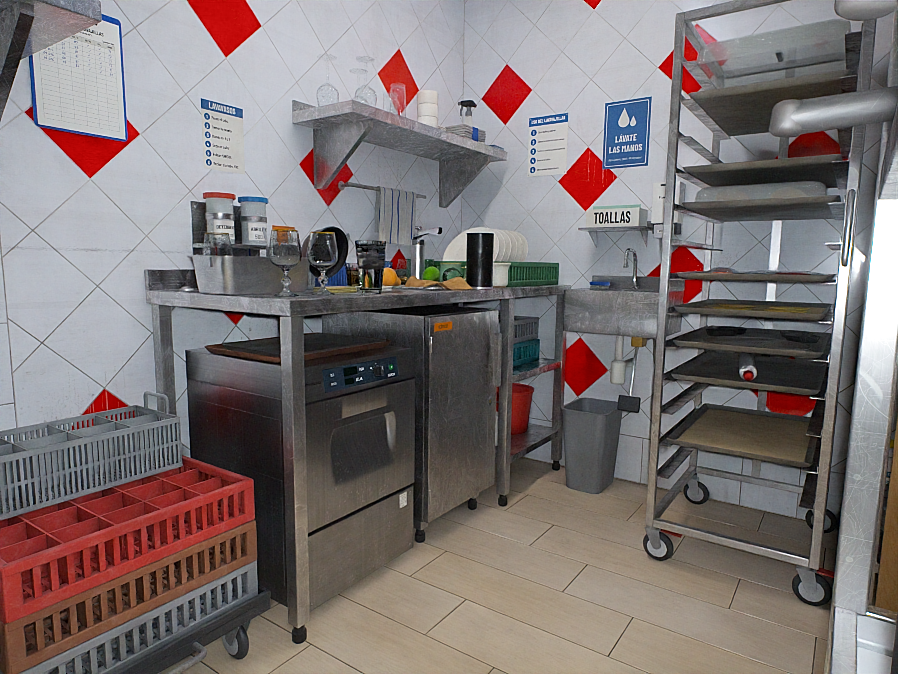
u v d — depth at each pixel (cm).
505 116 279.8
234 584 142.4
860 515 57.6
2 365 142.4
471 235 207.8
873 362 55.7
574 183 263.4
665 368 248.7
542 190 272.7
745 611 163.7
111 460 132.4
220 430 167.1
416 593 170.5
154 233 170.3
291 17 203.3
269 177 201.5
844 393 212.6
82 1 112.8
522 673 137.6
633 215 236.0
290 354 136.2
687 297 240.5
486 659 142.4
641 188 246.7
